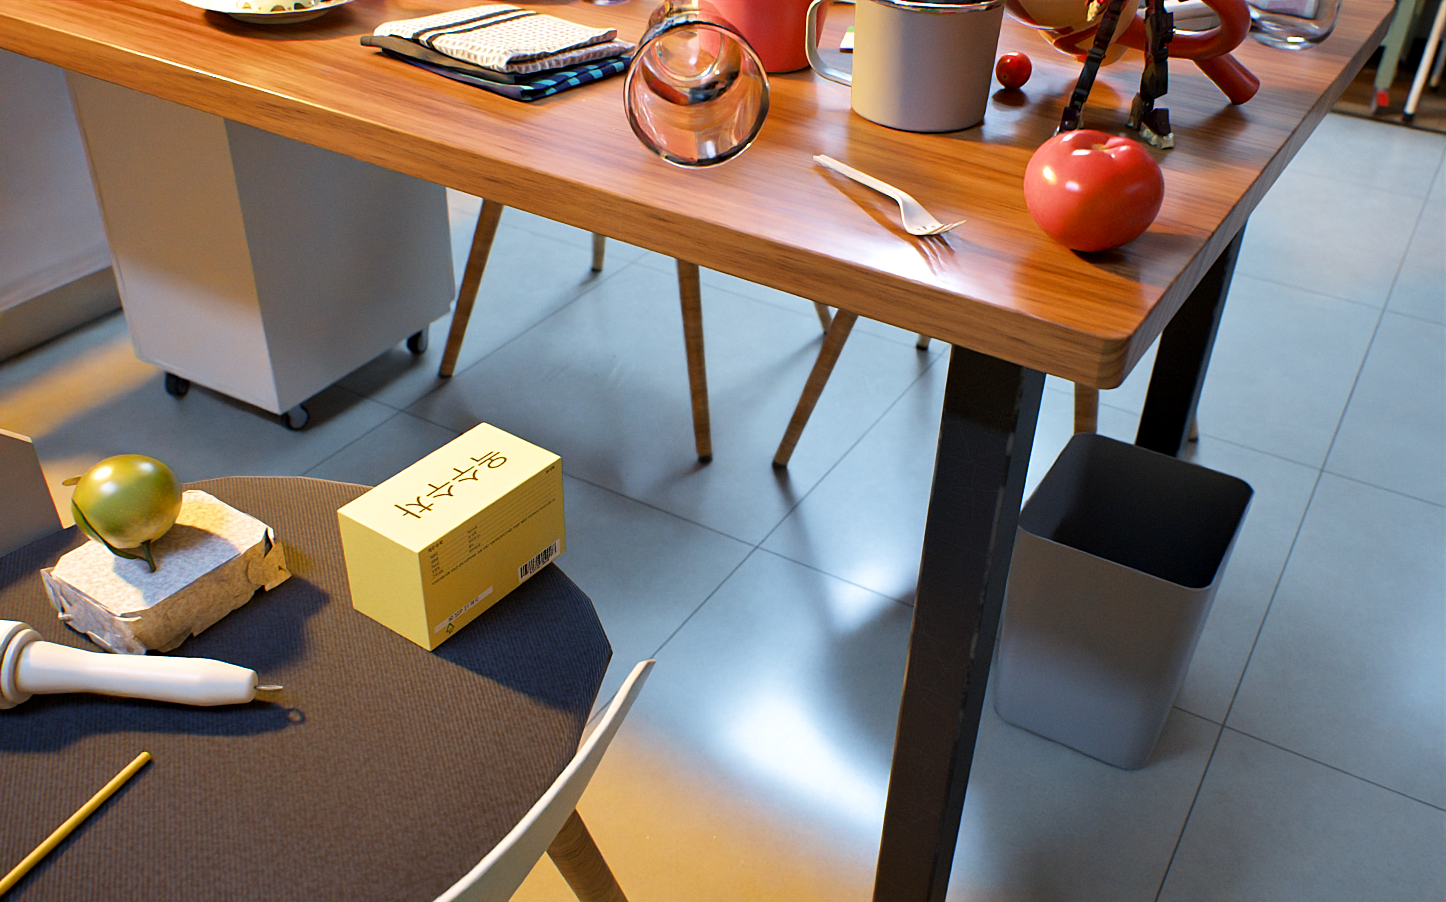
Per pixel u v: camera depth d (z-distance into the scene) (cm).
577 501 178.1
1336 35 115.6
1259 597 167.5
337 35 103.4
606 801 135.5
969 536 87.6
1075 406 160.5
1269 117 97.0
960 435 84.1
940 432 84.9
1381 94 320.6
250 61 97.4
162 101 161.9
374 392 198.7
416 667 79.7
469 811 70.9
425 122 88.7
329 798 71.2
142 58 97.9
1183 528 147.4
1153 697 134.7
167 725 75.0
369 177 182.5
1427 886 131.1
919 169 85.6
